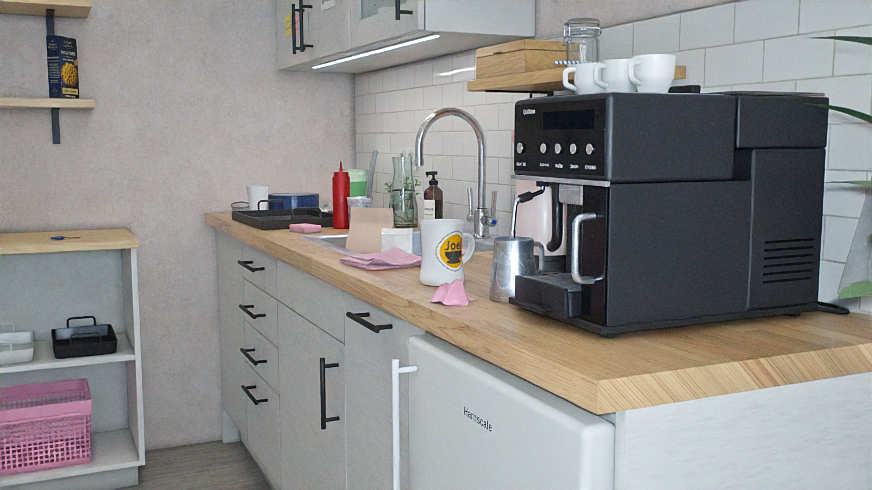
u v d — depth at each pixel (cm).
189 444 340.2
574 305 124.5
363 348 184.7
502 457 121.6
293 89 342.6
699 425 106.8
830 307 142.4
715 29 164.7
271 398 263.7
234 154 335.6
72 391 314.8
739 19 159.1
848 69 138.5
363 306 183.4
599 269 119.6
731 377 108.2
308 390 225.6
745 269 128.5
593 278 120.7
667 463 105.3
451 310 140.6
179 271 331.7
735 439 109.5
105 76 313.5
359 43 249.5
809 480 115.9
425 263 164.3
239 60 332.7
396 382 146.6
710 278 125.9
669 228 121.8
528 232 183.4
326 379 210.5
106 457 298.3
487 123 249.3
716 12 164.3
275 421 260.4
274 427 262.0
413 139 298.7
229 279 313.8
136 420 298.3
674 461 105.7
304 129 346.2
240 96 334.3
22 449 283.4
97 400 323.2
